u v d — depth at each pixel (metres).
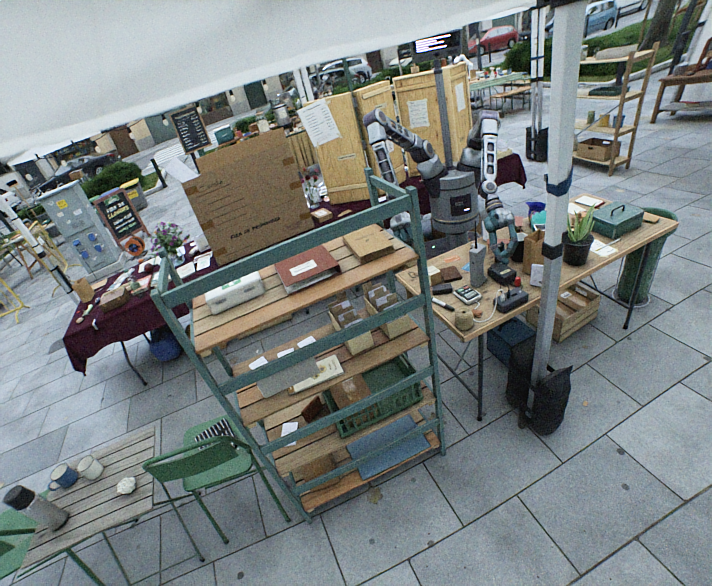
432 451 1.922
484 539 1.503
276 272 1.315
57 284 5.648
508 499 1.612
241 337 3.125
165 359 3.065
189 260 2.880
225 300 1.178
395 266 1.165
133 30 0.558
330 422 1.418
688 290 2.294
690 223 2.872
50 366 3.597
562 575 1.316
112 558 1.810
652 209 2.090
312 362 1.255
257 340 3.074
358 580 1.498
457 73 2.740
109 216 5.785
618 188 3.657
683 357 1.914
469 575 1.406
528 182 4.266
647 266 2.130
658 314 2.204
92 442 2.558
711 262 2.446
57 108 0.573
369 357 1.384
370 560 1.556
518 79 7.469
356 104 2.559
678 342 1.999
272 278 1.287
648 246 1.829
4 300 5.795
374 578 1.490
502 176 3.120
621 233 1.769
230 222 2.509
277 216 2.612
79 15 0.529
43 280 6.054
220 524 1.854
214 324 1.148
